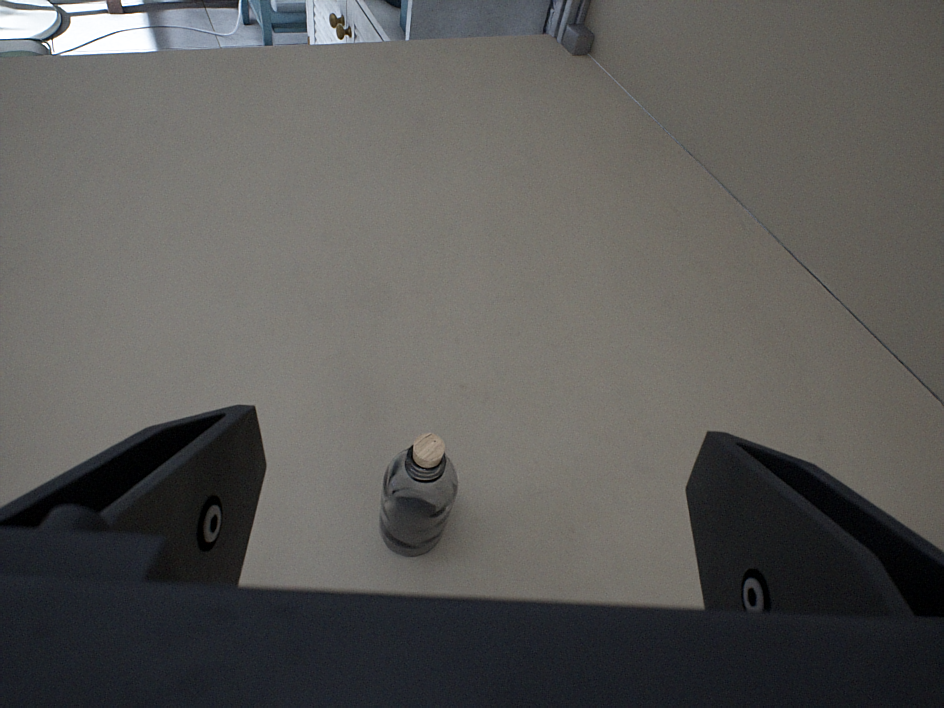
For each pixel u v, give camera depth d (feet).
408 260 1.642
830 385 1.634
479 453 1.316
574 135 2.184
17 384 1.226
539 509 1.260
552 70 2.460
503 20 4.025
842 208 1.784
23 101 1.764
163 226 1.560
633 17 2.328
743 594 0.272
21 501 0.238
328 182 1.783
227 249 1.551
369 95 2.108
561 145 2.128
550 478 1.309
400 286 1.578
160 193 1.632
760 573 0.261
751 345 1.675
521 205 1.878
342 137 1.931
